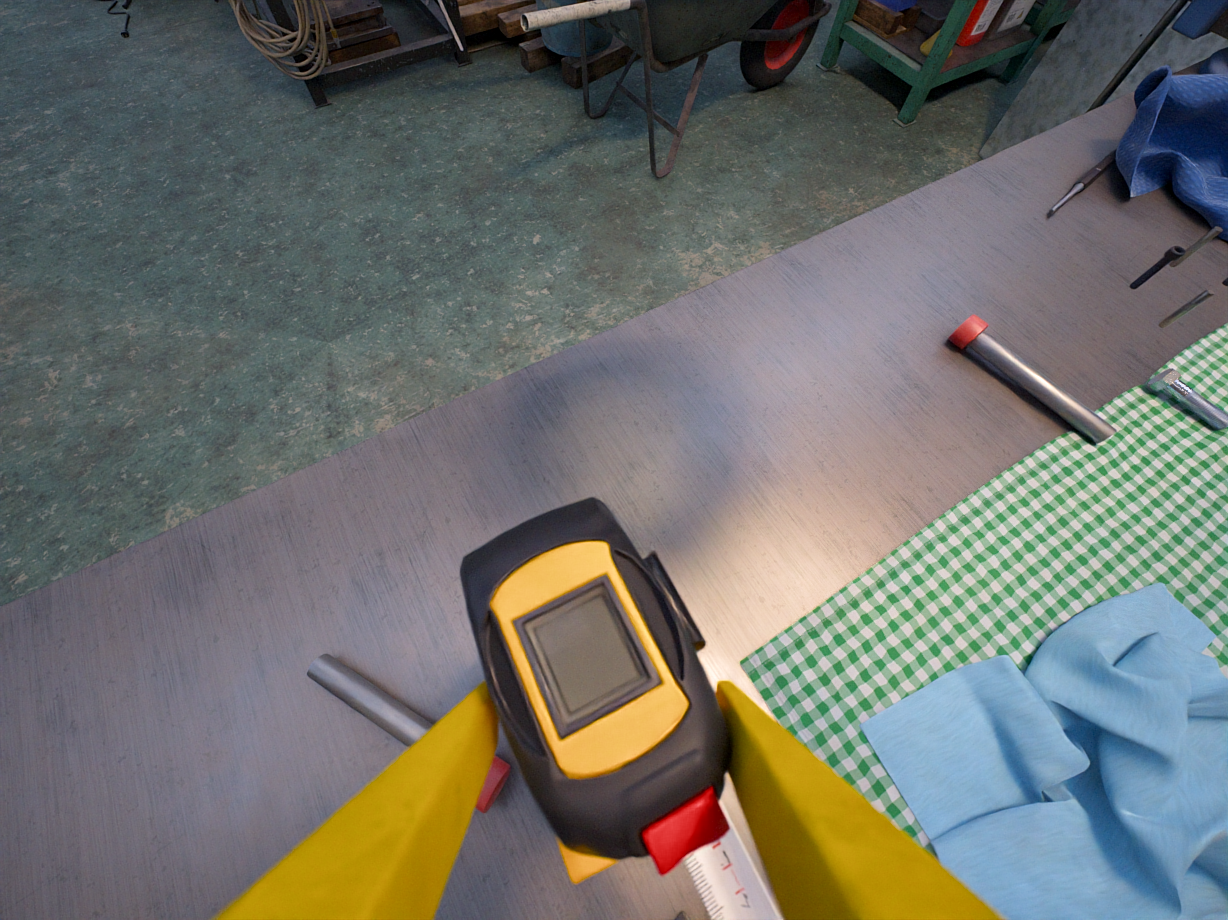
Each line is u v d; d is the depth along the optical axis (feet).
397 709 0.954
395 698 1.011
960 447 1.281
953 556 1.152
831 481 1.234
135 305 5.114
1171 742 0.833
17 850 0.895
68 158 6.123
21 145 6.223
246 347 4.899
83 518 4.115
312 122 6.498
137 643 1.050
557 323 5.080
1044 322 1.467
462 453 1.255
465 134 6.425
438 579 1.117
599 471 1.238
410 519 1.177
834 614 1.092
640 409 1.318
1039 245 1.609
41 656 1.036
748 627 1.080
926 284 1.527
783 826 0.255
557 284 5.312
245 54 7.184
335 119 6.532
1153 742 0.842
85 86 6.793
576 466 1.243
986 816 0.913
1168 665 0.943
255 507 1.185
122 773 0.948
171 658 1.038
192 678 1.022
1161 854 0.795
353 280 5.301
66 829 0.909
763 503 1.206
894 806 0.939
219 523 1.167
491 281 5.319
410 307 5.148
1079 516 1.198
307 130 6.422
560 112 6.660
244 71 6.994
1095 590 1.122
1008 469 1.252
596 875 0.891
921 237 1.618
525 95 6.821
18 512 4.130
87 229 5.587
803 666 1.045
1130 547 1.166
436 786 0.261
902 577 1.129
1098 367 1.398
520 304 5.184
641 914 0.868
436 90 6.847
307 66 6.271
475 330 5.027
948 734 0.983
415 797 0.248
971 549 1.160
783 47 6.632
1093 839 0.881
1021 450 1.279
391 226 5.667
